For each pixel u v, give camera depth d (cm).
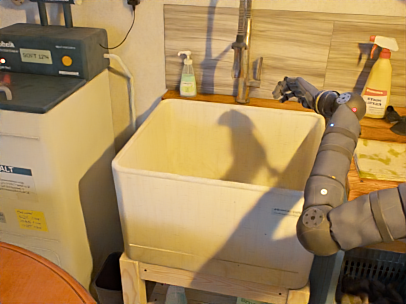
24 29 149.3
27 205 139.7
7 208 142.6
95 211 163.2
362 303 158.7
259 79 153.0
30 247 148.9
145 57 165.3
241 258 120.2
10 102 122.9
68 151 136.6
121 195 118.7
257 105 155.4
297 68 152.8
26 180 134.4
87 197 154.7
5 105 121.7
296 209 107.3
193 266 126.3
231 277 125.0
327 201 78.6
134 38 162.6
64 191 137.2
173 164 171.0
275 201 107.5
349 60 147.4
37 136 125.0
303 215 77.7
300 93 111.5
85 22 164.0
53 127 125.9
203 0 150.0
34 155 128.7
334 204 80.0
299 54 150.3
